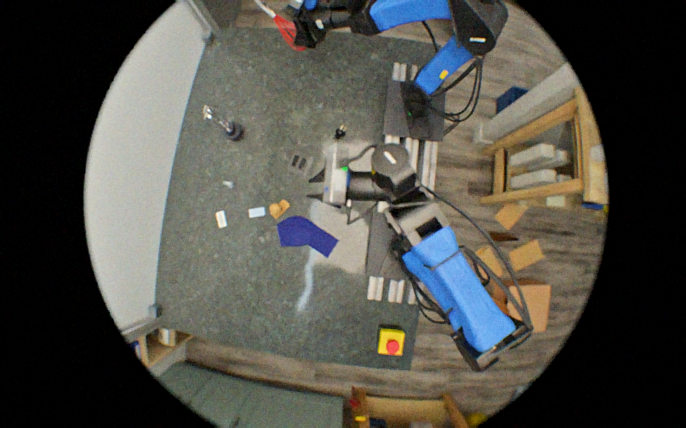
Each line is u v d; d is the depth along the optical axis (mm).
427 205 353
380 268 678
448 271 323
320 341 706
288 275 725
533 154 1146
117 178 544
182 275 728
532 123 1075
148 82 590
